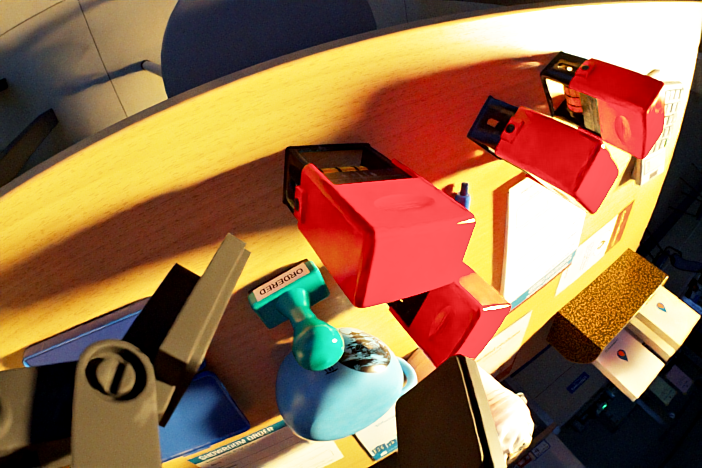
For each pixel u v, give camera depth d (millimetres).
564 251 434
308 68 176
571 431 5619
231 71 423
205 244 202
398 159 236
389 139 224
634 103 192
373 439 490
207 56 399
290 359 276
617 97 202
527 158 210
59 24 560
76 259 166
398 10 920
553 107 279
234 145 180
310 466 453
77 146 150
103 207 161
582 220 415
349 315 299
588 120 249
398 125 221
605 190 205
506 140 221
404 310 256
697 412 4888
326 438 273
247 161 188
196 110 161
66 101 655
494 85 239
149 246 185
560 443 2326
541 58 247
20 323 163
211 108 164
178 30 366
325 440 276
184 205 184
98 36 621
